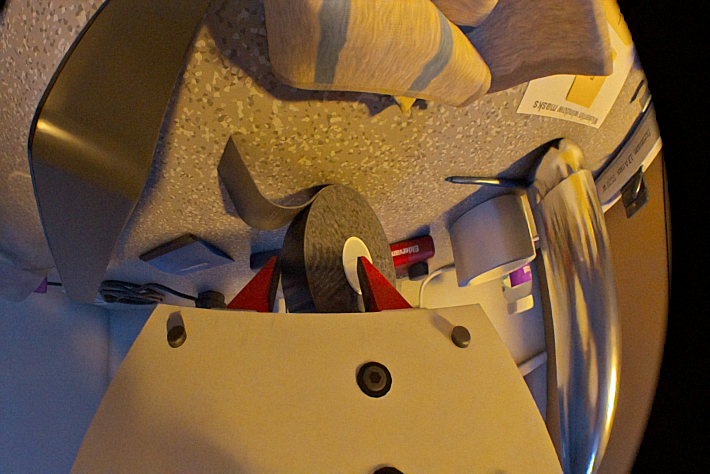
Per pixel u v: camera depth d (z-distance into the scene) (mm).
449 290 399
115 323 541
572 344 70
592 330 53
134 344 51
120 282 285
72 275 50
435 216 193
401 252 234
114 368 505
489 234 164
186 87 74
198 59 66
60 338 339
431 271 381
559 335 86
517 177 134
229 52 67
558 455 180
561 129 77
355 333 58
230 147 104
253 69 75
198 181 127
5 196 54
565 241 81
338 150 119
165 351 51
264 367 50
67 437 270
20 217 86
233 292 383
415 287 415
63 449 238
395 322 60
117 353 514
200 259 220
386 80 67
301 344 56
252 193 107
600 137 58
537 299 341
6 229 82
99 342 494
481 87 59
